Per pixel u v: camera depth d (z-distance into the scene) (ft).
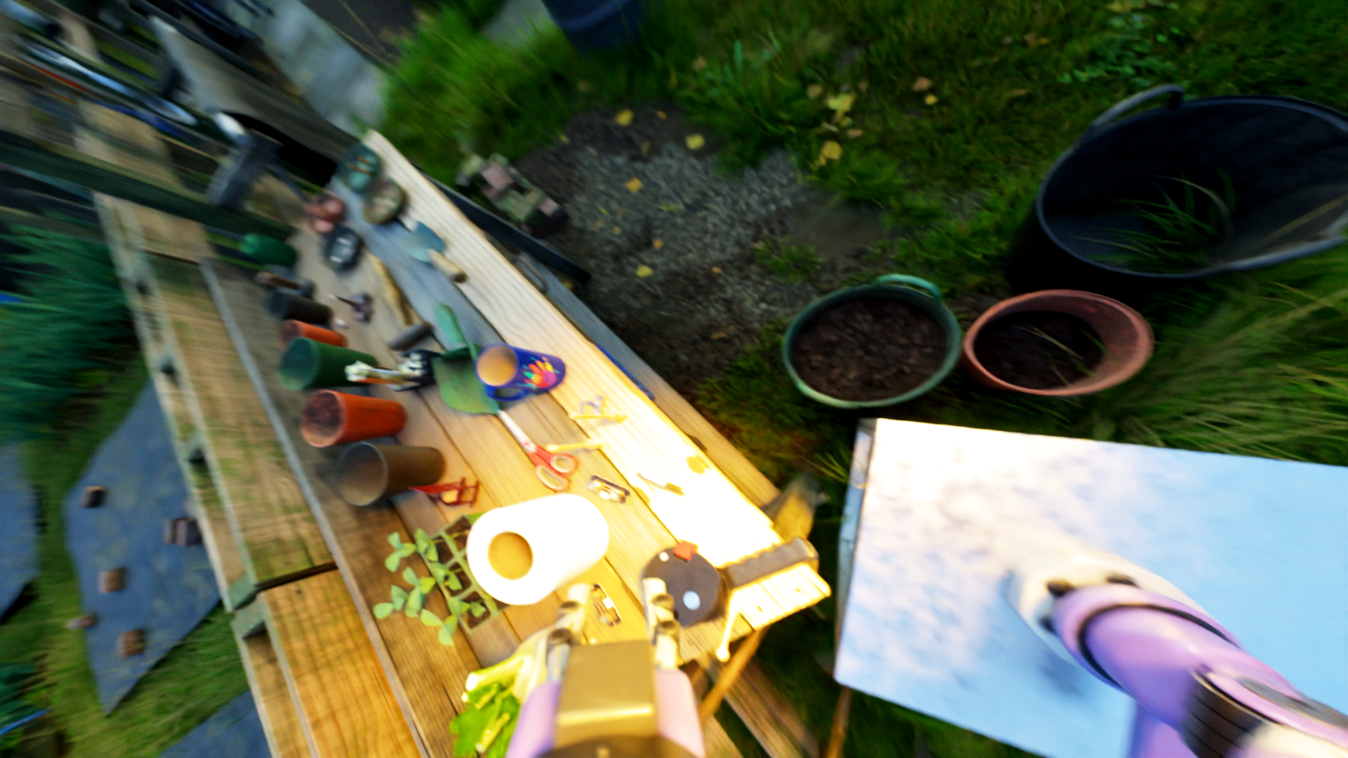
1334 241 1.931
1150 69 3.217
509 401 1.927
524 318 2.137
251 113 3.036
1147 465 1.373
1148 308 3.032
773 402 4.126
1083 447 1.444
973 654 1.507
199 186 4.940
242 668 7.216
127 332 10.772
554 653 0.585
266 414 2.552
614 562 1.771
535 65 5.406
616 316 5.052
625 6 4.721
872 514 1.689
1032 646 1.443
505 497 2.064
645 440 1.785
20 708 10.600
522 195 5.696
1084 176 2.909
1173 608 1.088
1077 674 1.389
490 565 1.601
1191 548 1.312
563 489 1.879
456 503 2.022
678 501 1.682
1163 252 2.939
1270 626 1.229
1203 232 2.871
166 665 8.910
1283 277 2.596
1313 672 1.187
